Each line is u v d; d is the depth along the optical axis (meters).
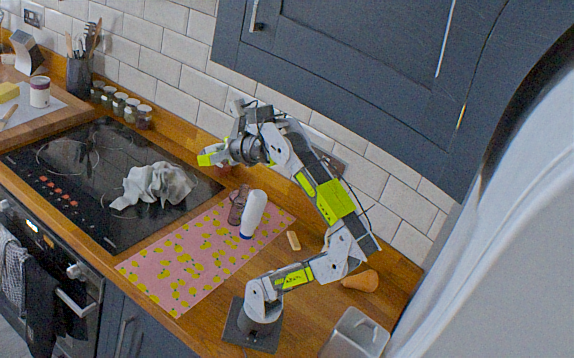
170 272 1.237
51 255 1.516
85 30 1.938
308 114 1.294
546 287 0.352
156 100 1.778
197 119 1.656
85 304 1.461
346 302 1.148
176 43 1.592
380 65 0.771
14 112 1.794
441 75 0.655
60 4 1.998
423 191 1.044
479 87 0.586
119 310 1.335
